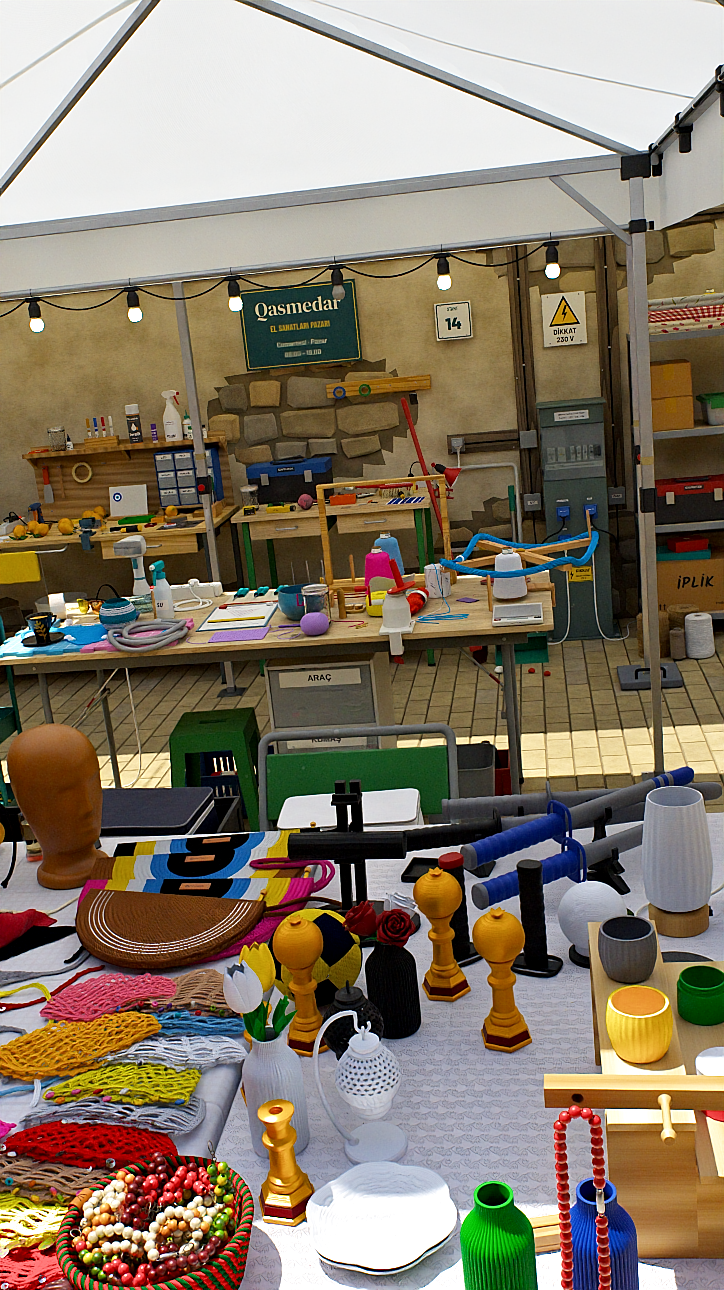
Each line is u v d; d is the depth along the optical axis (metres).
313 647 3.862
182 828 2.638
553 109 3.736
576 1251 1.148
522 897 1.798
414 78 3.527
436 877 1.743
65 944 2.049
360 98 3.603
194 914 2.012
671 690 5.323
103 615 4.012
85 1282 1.212
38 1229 1.347
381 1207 1.366
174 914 2.019
